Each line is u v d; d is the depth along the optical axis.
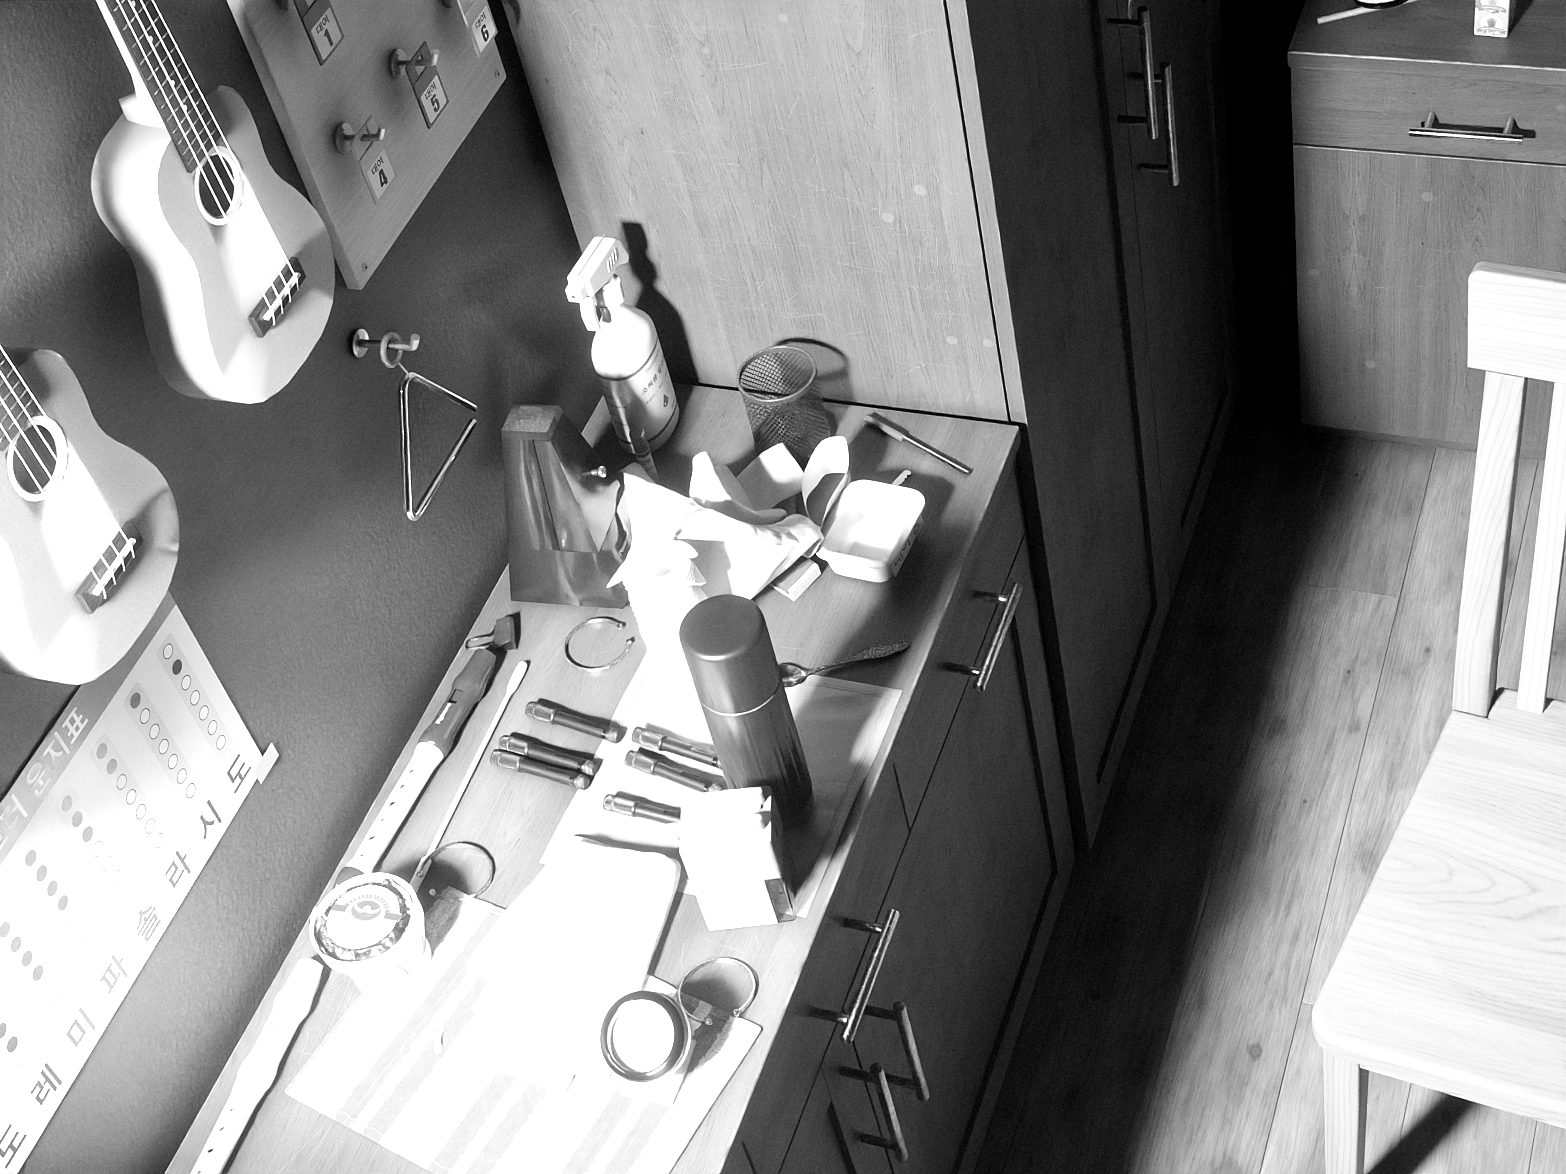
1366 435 3.442
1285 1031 2.807
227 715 1.952
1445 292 3.106
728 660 1.885
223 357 1.729
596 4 2.151
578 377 2.479
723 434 2.429
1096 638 2.836
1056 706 2.725
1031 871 2.753
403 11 2.030
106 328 1.739
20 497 1.545
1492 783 2.448
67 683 1.753
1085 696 2.789
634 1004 1.890
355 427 2.080
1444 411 3.265
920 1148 2.465
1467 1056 2.240
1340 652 3.185
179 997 1.947
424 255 2.150
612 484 2.267
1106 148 2.555
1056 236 2.415
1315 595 3.261
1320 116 2.961
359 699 2.151
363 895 1.999
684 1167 1.856
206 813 1.943
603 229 2.375
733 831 1.927
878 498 2.289
